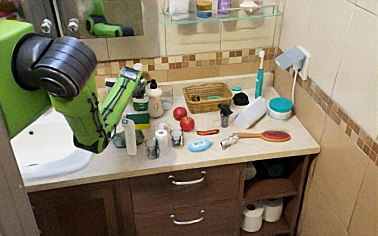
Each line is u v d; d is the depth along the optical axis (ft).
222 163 4.588
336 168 4.484
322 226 5.010
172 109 5.490
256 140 4.848
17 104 2.583
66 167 4.338
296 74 5.063
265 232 5.641
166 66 5.560
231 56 5.675
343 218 4.483
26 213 2.755
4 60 2.414
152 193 4.750
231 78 5.821
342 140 4.289
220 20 4.857
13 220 2.642
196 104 5.233
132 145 4.493
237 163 4.748
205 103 5.259
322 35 4.470
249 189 5.285
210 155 4.596
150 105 5.202
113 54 5.305
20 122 2.640
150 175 4.582
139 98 4.846
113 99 3.833
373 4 3.580
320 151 4.800
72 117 2.856
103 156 4.601
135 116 5.148
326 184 4.759
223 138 4.886
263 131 5.014
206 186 4.865
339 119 4.298
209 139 4.869
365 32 3.719
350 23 3.944
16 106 2.578
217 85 5.838
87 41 5.139
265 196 5.194
